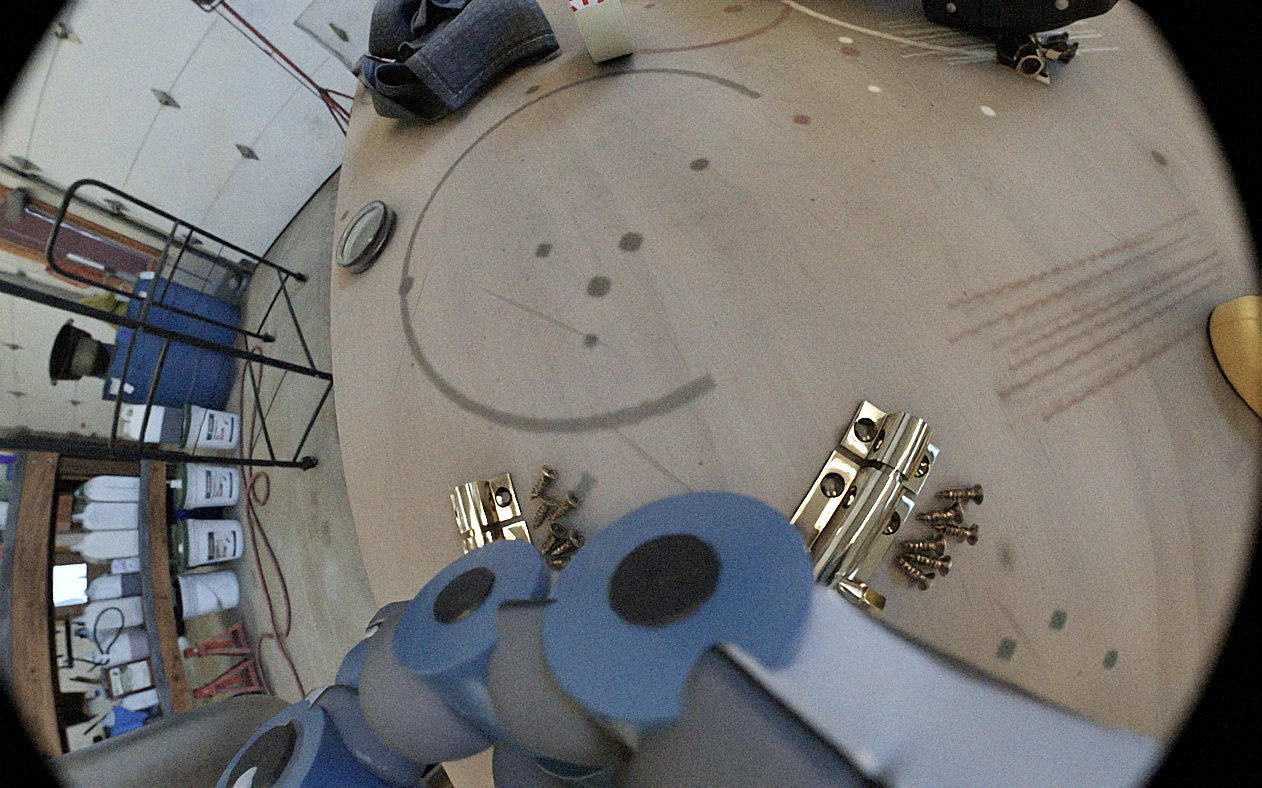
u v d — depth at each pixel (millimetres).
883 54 80
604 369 91
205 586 1231
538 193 113
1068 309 51
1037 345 54
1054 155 54
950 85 70
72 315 1225
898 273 70
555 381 95
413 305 123
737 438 77
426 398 110
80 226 925
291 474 1320
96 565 1992
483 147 133
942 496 57
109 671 598
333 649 1047
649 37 119
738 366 80
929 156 71
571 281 100
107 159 817
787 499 71
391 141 172
